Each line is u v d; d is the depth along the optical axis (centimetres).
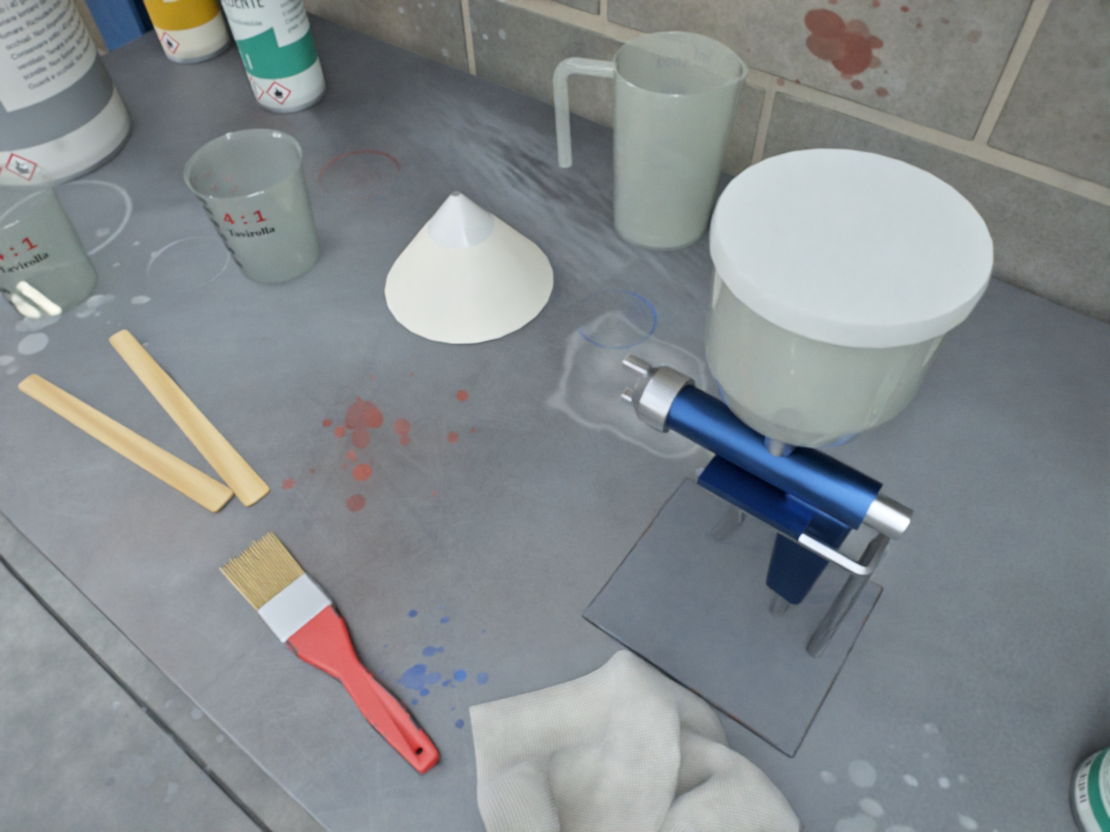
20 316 73.9
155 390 67.4
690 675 51.0
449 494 60.5
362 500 60.4
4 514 60.6
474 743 49.1
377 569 56.8
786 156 31.5
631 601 54.3
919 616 53.4
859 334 26.0
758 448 39.7
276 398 66.8
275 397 66.9
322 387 67.4
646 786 43.9
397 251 77.8
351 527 59.0
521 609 54.7
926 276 27.1
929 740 48.5
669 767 43.4
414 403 66.0
